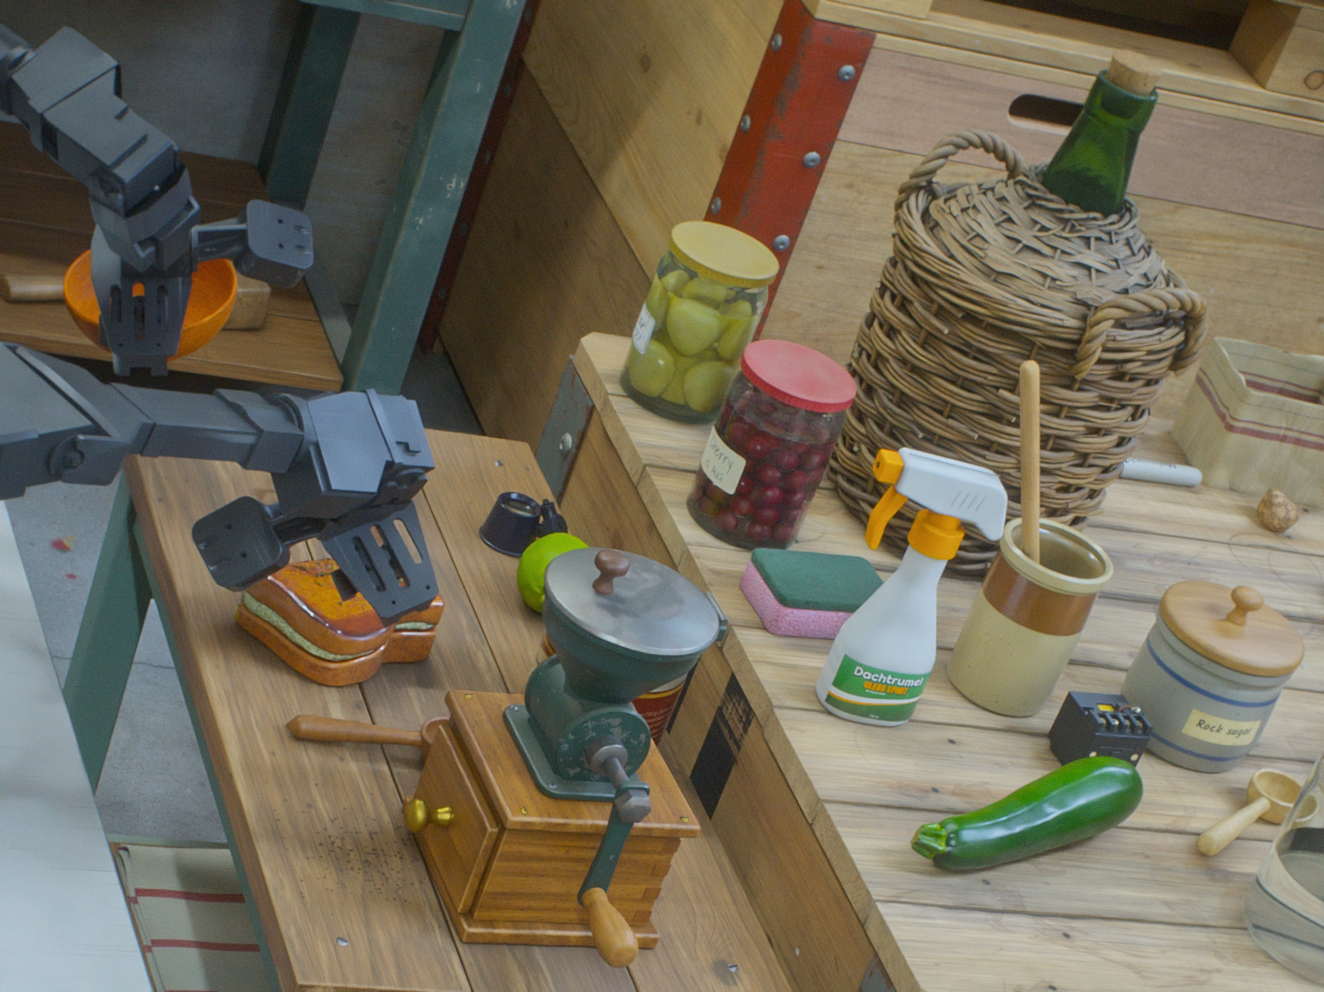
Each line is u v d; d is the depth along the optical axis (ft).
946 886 6.736
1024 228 7.561
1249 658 7.284
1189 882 7.060
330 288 13.172
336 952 6.353
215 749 6.857
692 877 6.959
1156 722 7.417
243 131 13.774
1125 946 6.768
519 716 6.609
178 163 6.798
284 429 6.006
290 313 12.729
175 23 13.383
